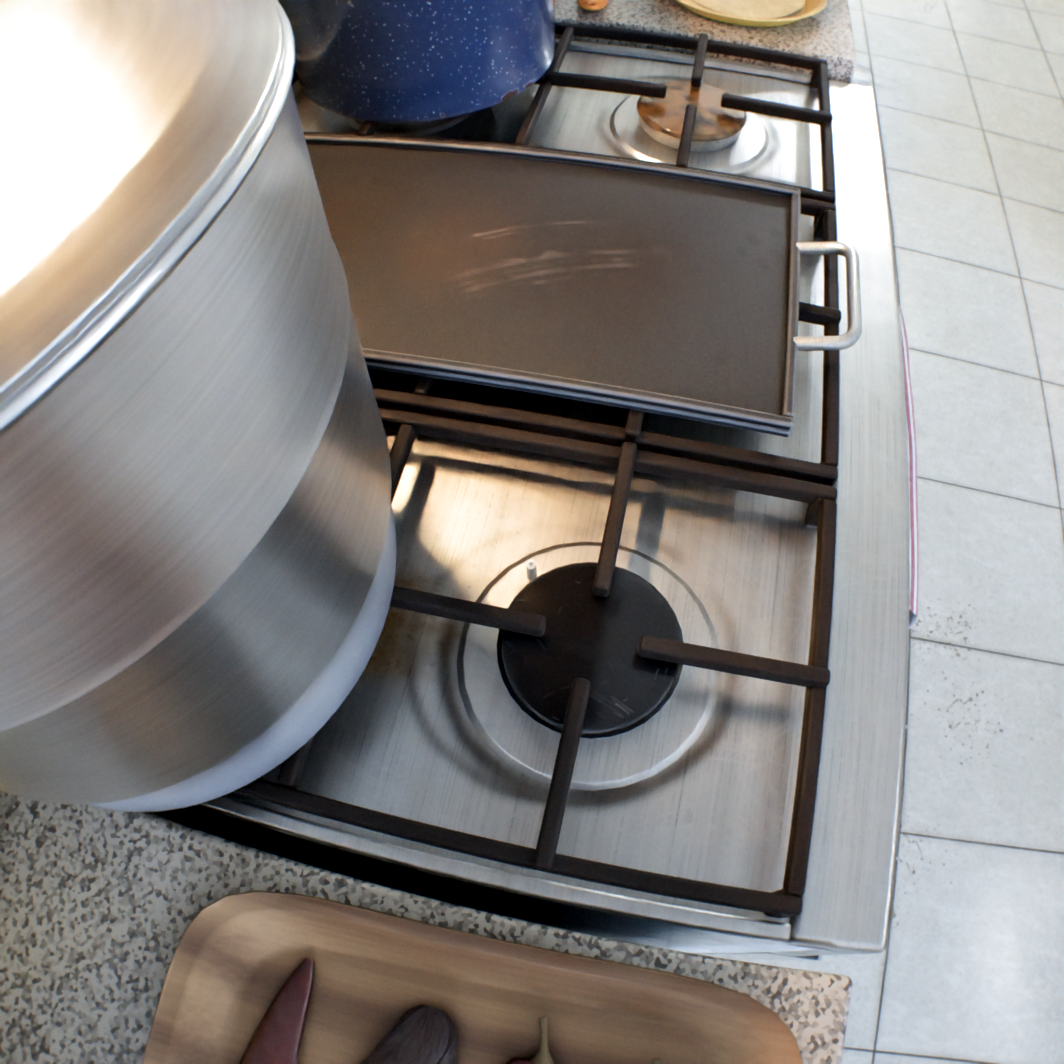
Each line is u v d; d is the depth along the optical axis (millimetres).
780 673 390
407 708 427
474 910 356
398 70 563
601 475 493
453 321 494
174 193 157
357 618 361
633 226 534
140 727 252
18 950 340
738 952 565
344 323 274
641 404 461
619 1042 322
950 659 1345
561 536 474
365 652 384
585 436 471
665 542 470
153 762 278
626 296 501
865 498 472
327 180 570
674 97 651
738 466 462
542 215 541
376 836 395
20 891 355
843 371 519
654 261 517
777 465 454
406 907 355
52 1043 320
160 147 160
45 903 352
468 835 363
